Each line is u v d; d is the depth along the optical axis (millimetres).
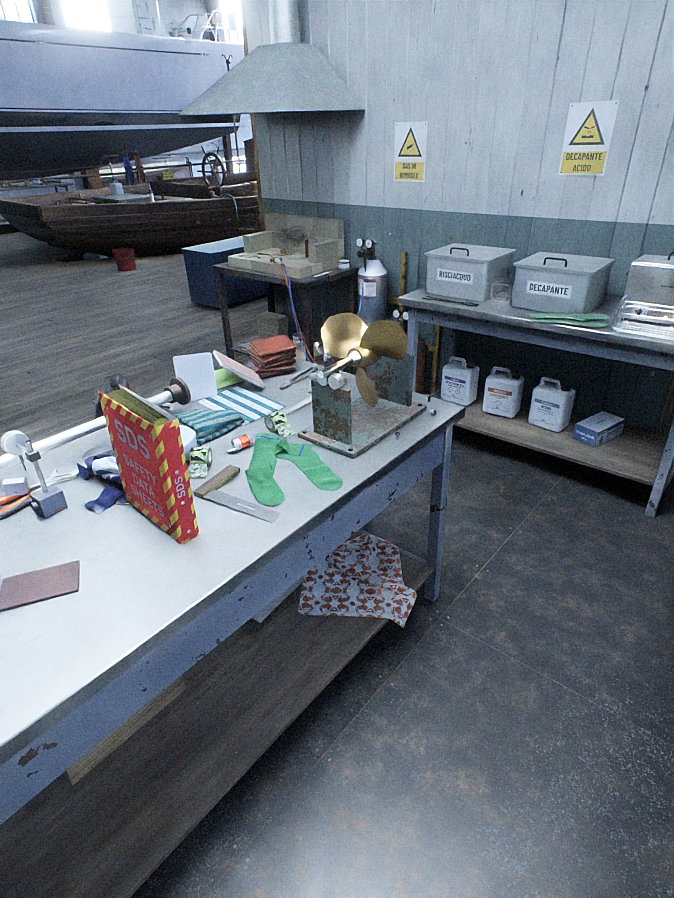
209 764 1551
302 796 1647
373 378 3924
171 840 1396
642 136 2620
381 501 1691
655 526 2659
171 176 12503
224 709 1690
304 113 3697
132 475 1355
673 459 2555
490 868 1486
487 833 1555
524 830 1560
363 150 3532
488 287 2923
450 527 2689
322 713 1868
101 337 5269
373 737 1792
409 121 3274
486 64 2907
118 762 1566
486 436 3444
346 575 2162
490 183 3122
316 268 3710
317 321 4367
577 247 2972
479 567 2446
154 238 8180
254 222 8777
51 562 1269
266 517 1383
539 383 3407
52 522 1397
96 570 1241
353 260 3915
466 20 2889
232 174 11175
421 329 3786
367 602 2039
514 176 3029
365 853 1520
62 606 1152
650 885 1454
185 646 1206
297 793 1654
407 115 3267
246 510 1407
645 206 2716
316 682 1760
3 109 12112
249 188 9307
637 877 1468
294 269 3619
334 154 3675
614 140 2691
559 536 2612
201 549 1290
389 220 3610
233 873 1492
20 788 992
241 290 6037
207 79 17216
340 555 2259
